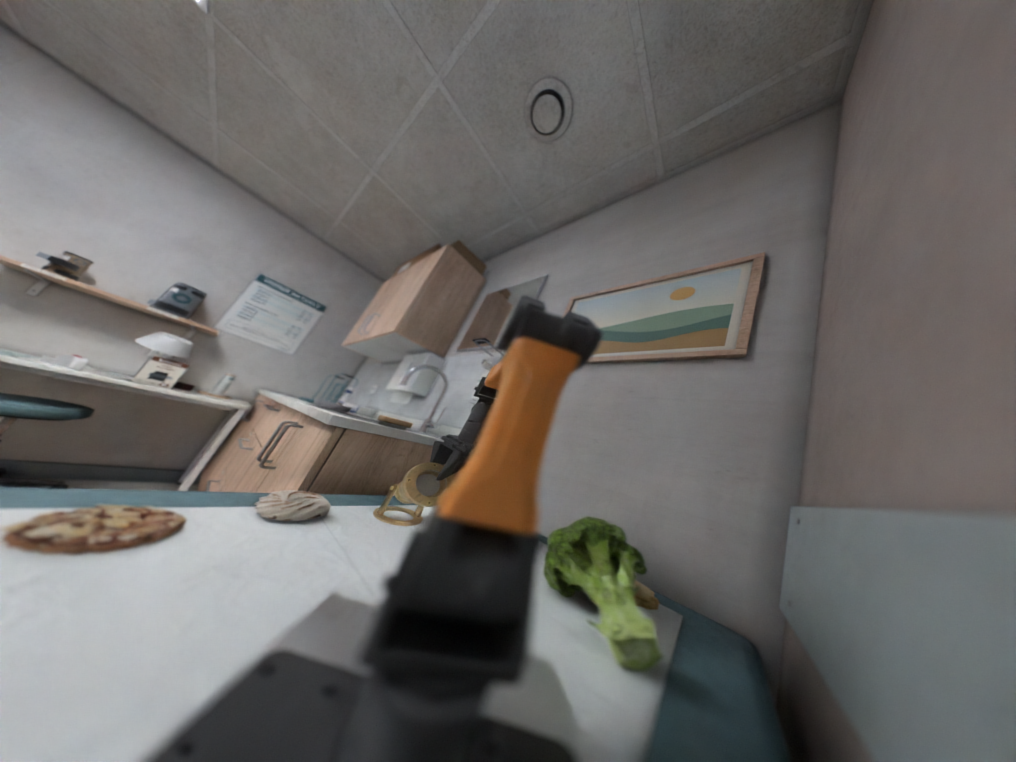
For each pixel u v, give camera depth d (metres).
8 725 0.114
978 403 0.148
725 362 0.598
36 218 1.192
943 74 0.248
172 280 1.494
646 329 0.752
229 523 0.317
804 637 0.276
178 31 0.961
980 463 0.140
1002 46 0.181
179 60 1.051
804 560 0.317
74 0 0.948
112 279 1.354
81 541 0.217
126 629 0.166
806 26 0.642
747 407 0.535
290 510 0.354
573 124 0.938
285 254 1.832
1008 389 0.133
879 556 0.183
